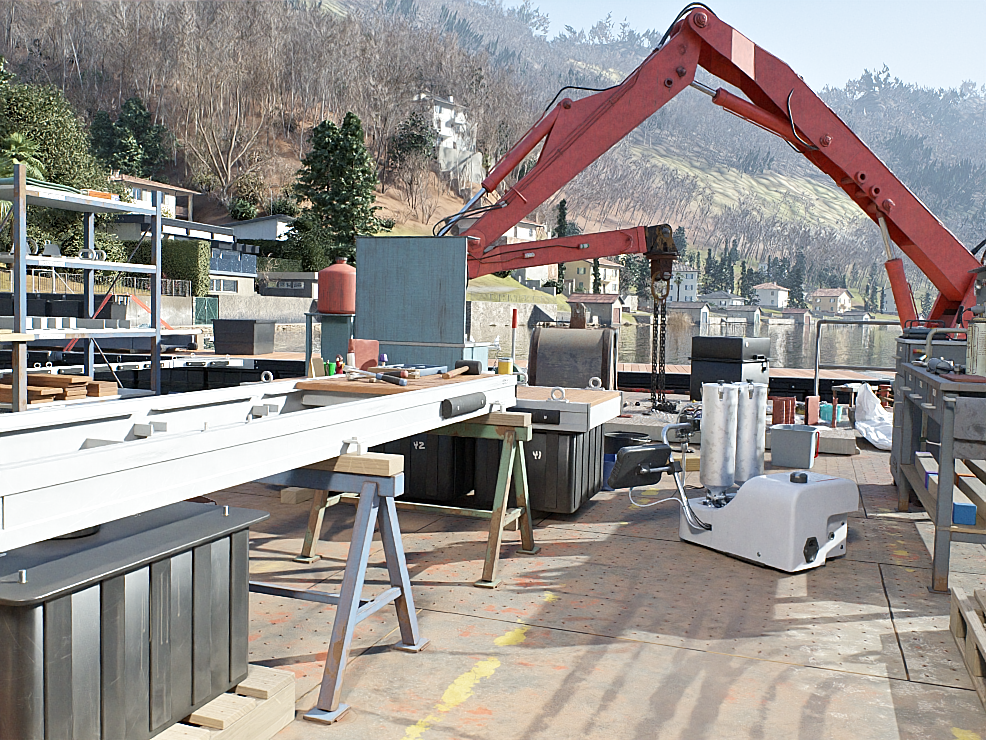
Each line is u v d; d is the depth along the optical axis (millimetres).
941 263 8645
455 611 3017
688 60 7952
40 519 1486
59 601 1573
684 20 7920
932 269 8745
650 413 7896
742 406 3985
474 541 3941
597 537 4065
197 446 1851
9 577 1590
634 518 4461
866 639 2842
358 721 2193
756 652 2716
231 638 2058
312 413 2274
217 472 1929
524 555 3734
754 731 2190
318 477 2459
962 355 4882
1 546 1407
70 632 1599
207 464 1896
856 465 6253
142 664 1788
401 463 2436
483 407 3388
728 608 3117
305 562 3537
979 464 4348
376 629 2830
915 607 3171
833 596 3279
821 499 3564
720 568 3610
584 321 9183
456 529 4148
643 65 7839
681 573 3528
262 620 2882
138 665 1777
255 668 2198
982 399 3186
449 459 4418
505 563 3608
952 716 2296
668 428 3968
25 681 1530
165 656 1843
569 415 4129
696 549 3897
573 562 3648
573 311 9197
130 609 1750
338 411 2399
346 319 5777
